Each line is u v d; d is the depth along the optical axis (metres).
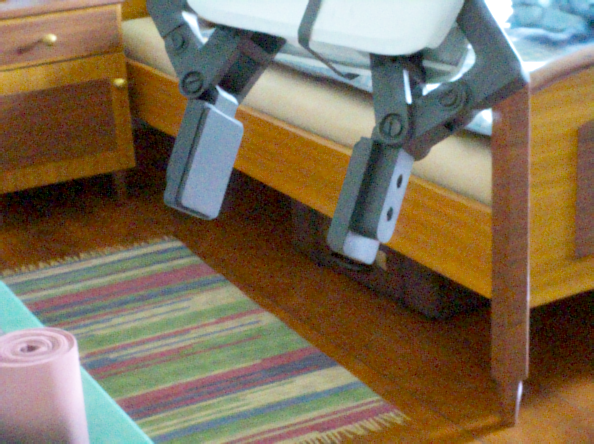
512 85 0.420
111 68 3.371
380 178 0.426
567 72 2.045
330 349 2.549
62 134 3.347
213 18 0.446
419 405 2.298
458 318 2.660
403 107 0.422
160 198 3.563
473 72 0.422
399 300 2.728
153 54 3.369
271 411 2.299
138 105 3.459
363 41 0.418
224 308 2.771
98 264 3.074
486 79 0.420
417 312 2.702
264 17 0.434
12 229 3.373
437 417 2.250
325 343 2.577
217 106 0.459
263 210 3.413
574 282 2.189
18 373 0.653
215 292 2.862
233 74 0.477
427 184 2.261
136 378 2.459
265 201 3.486
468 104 0.422
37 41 3.245
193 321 2.712
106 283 2.950
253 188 3.605
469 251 2.173
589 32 2.592
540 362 2.438
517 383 2.169
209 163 0.460
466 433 2.189
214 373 2.462
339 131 2.554
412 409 2.285
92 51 3.331
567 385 2.339
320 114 2.616
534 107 2.037
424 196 2.265
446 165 2.241
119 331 2.679
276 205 3.448
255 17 0.435
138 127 3.893
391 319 2.675
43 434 0.666
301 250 3.058
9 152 3.285
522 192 2.056
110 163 3.443
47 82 3.291
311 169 2.630
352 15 0.420
